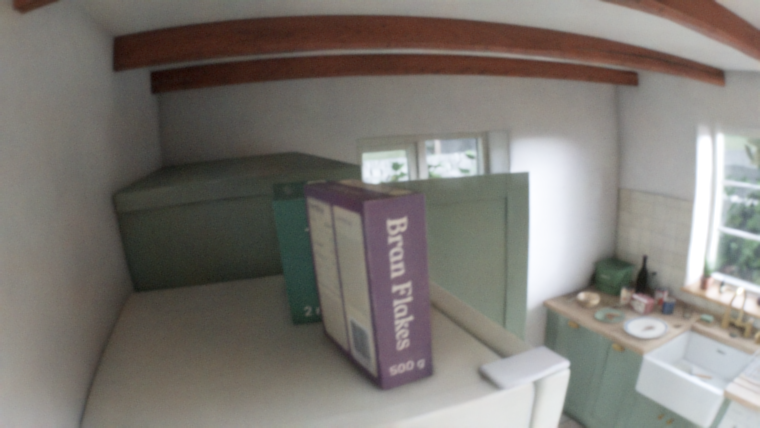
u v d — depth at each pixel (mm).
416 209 485
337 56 1729
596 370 2235
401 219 479
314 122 1969
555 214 2535
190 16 863
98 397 445
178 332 677
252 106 1859
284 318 742
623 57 1418
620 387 2037
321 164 1138
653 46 1403
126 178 1045
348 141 2040
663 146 2271
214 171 1191
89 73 699
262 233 1010
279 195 719
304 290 706
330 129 2001
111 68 882
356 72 1770
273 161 1379
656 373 1753
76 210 616
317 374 555
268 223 1011
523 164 2388
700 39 1117
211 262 980
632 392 1943
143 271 924
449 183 1119
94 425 378
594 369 2252
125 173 1037
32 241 417
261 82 1850
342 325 586
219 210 966
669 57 1511
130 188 945
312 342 650
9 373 261
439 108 2161
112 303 736
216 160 1730
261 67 1637
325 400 492
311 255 697
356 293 518
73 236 584
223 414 451
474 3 989
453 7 1032
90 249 666
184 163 1803
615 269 2509
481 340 647
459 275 1188
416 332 515
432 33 1150
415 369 525
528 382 500
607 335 2100
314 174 1014
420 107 2126
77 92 632
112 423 393
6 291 316
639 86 2341
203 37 954
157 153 1635
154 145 1569
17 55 347
